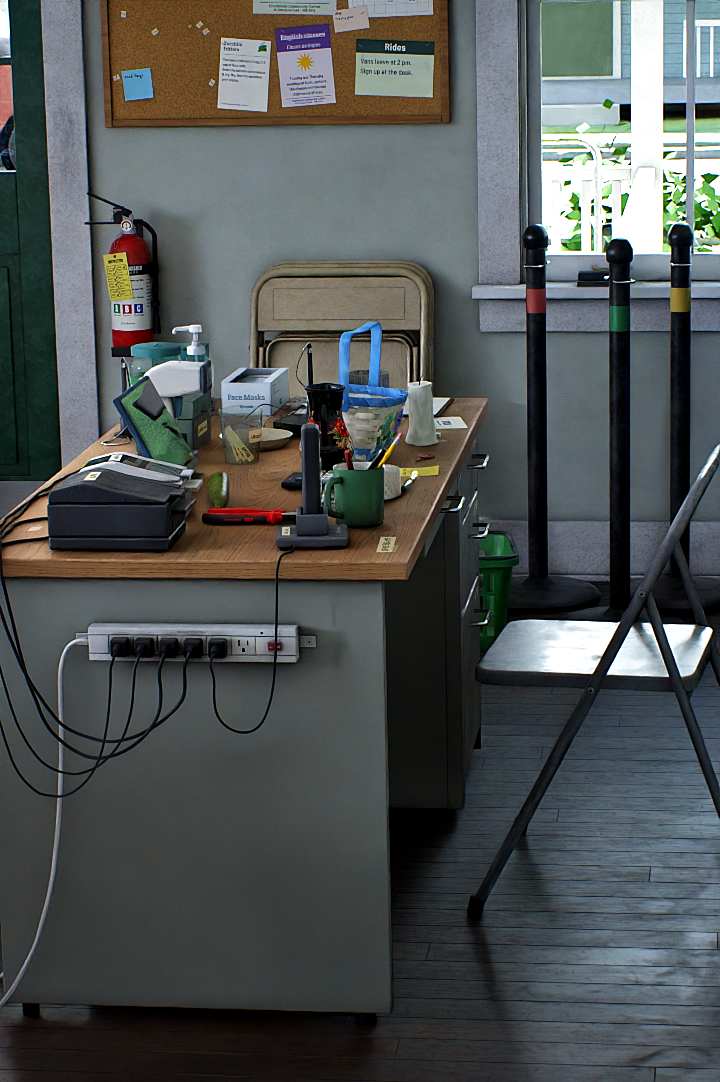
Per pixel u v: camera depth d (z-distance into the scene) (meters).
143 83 7.118
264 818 4.253
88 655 4.233
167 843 4.282
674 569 6.991
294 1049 4.219
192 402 5.012
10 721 4.272
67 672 4.243
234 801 4.254
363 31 7.019
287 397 5.568
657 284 7.045
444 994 4.425
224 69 7.083
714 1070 4.106
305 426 4.207
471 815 5.327
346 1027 4.300
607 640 4.908
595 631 4.974
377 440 4.899
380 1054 4.192
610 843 5.145
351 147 7.098
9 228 7.360
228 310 7.230
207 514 4.413
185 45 7.084
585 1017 4.318
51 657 4.241
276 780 4.238
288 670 4.197
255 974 4.311
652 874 4.970
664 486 7.183
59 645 4.235
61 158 7.180
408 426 5.260
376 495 4.347
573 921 4.741
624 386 6.565
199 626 4.180
